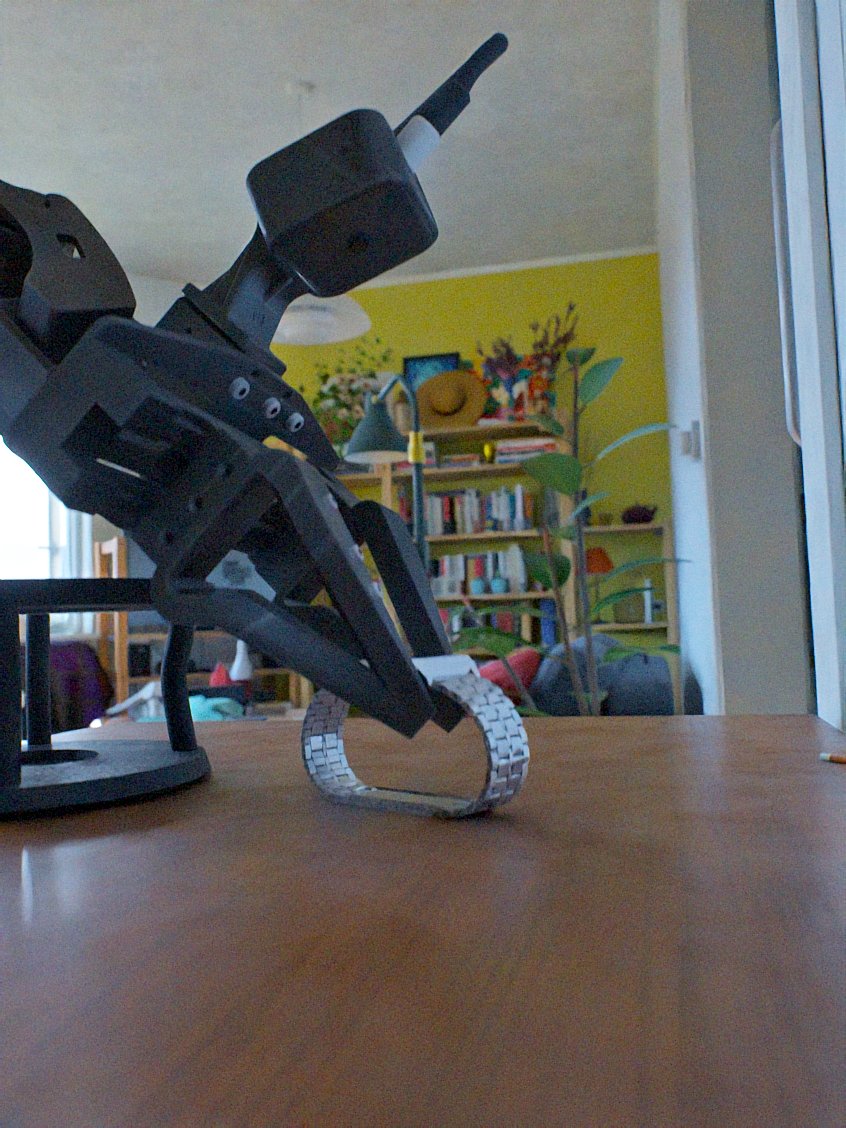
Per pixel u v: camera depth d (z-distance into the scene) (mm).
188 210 4066
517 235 4459
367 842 226
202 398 287
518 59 3056
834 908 164
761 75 1500
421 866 202
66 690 3990
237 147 3549
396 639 247
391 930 160
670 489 4577
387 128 278
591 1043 115
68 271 293
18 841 241
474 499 4600
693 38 1528
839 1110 98
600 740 395
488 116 3395
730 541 1475
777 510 1461
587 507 4556
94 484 230
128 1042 120
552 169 3815
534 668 2565
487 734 243
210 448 248
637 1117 98
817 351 466
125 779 285
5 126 3344
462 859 206
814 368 475
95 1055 117
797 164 494
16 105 3215
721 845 210
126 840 238
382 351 4963
